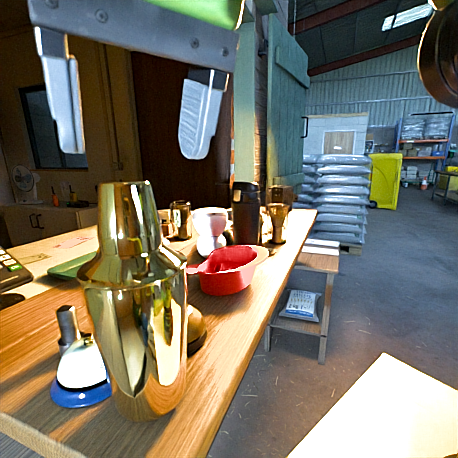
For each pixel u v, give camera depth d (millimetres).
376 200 6087
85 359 269
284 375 1446
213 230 601
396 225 4612
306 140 8897
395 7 8959
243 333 372
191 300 460
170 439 230
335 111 13180
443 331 1792
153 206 214
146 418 235
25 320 403
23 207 2283
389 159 5743
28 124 2570
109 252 202
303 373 1457
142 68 1995
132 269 198
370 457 368
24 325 391
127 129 2117
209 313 421
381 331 1802
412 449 377
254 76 1145
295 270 2813
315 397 1308
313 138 8801
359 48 11823
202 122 169
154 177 2212
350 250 3211
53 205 2302
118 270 197
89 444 226
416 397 459
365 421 418
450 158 11726
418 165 12228
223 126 1886
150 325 205
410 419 421
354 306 2114
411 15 9681
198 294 480
